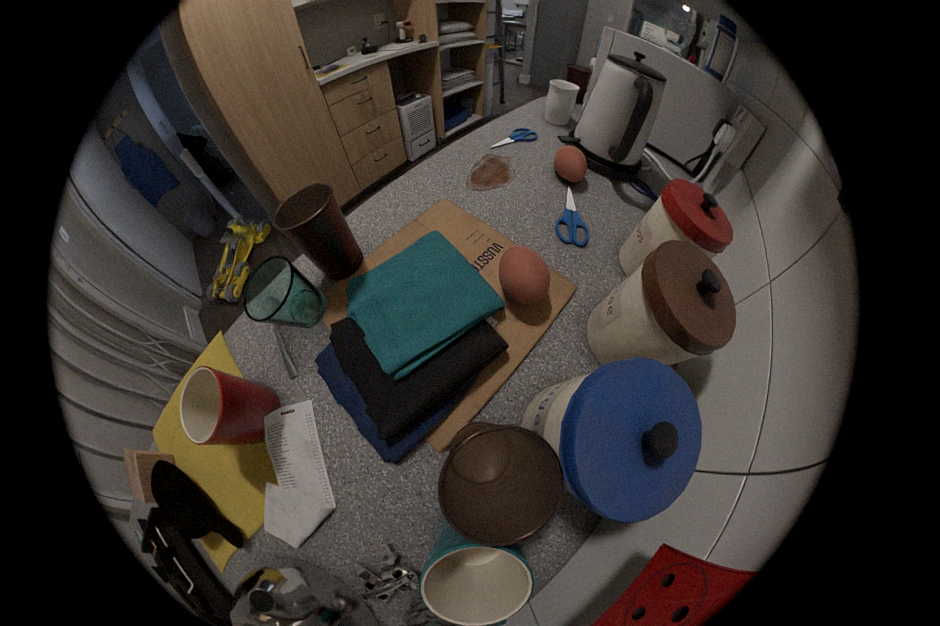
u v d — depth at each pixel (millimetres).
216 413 202
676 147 419
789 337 87
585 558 152
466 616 96
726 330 134
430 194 391
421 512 202
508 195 385
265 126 834
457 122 1925
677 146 415
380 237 354
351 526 193
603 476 105
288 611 76
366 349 255
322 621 92
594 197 383
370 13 965
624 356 215
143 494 102
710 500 88
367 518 198
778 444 57
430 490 212
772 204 143
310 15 734
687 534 84
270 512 189
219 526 148
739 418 111
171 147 1157
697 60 1103
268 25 474
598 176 411
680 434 108
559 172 386
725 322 137
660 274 158
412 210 376
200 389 185
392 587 149
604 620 52
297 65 734
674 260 163
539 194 385
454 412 243
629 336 198
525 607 139
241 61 521
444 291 273
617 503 96
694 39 1048
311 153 1133
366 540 186
